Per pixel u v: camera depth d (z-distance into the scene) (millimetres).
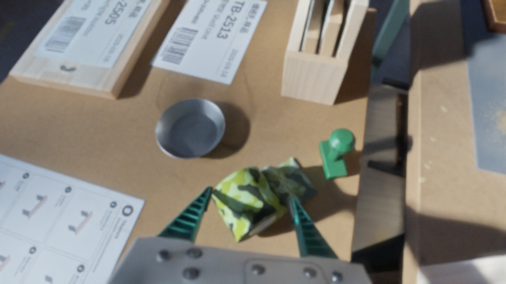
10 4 1626
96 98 367
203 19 429
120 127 347
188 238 194
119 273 133
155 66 390
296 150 332
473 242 266
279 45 405
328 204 304
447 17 402
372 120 1013
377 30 1501
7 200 306
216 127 344
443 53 371
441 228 272
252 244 286
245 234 250
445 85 348
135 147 335
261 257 159
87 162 327
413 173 310
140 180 317
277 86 373
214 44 406
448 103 336
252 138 339
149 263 142
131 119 352
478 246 264
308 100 361
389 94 1063
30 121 352
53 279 271
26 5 1618
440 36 385
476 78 348
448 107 334
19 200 306
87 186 314
